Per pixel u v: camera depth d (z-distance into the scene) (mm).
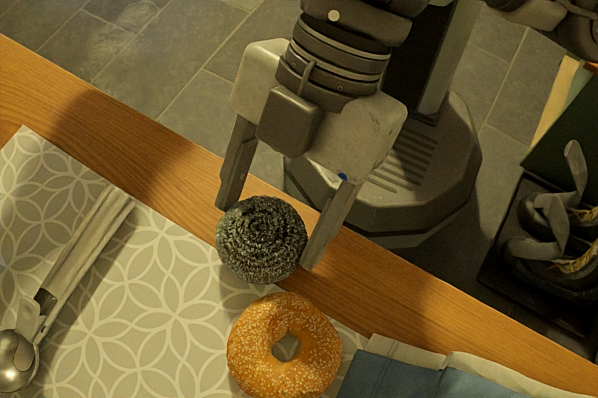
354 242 421
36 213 420
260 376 345
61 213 421
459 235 1386
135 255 407
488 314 397
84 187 432
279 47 321
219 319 387
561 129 1259
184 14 1713
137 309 388
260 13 1719
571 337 1265
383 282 407
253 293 397
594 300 1199
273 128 298
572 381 373
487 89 1606
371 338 377
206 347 378
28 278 395
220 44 1656
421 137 1223
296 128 290
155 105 1545
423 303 400
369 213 1157
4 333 355
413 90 1170
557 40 413
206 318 387
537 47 1700
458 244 1375
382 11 277
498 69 1645
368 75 291
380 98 309
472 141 1224
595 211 1247
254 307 368
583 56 397
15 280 393
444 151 1208
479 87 1609
